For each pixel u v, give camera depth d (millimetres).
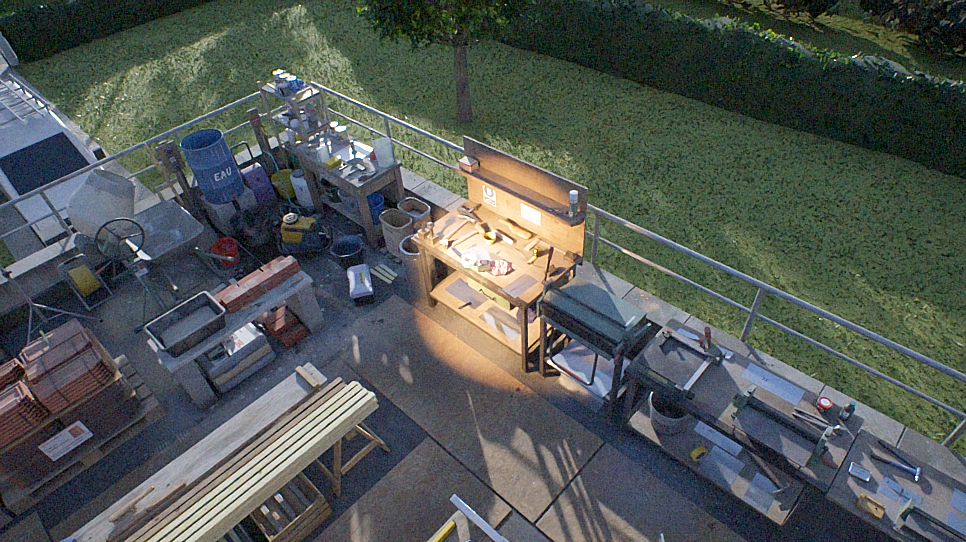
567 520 3805
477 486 4028
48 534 3980
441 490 4025
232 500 3281
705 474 3749
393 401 4607
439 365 4841
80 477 4300
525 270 4390
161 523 3241
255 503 3354
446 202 5714
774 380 3535
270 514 3954
